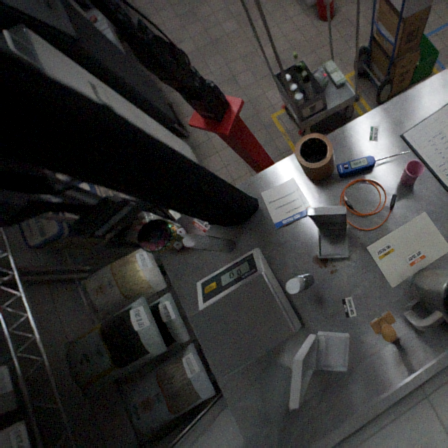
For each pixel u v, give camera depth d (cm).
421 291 27.5
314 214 25.4
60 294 64.8
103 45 96.5
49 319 59.7
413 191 36.2
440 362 22.3
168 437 65.0
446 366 24.2
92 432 55.3
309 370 29.3
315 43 151.2
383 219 35.4
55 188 23.5
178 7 157.7
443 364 22.3
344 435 21.2
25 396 31.2
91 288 60.5
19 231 64.4
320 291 33.4
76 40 79.7
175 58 37.0
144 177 17.9
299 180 36.7
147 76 123.9
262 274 28.5
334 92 122.0
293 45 151.0
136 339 51.8
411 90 39.8
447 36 151.5
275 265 34.2
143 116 104.3
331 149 32.2
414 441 18.1
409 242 34.4
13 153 12.1
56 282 65.6
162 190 19.9
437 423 18.4
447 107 38.6
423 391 22.7
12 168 20.0
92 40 90.2
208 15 156.2
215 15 156.2
